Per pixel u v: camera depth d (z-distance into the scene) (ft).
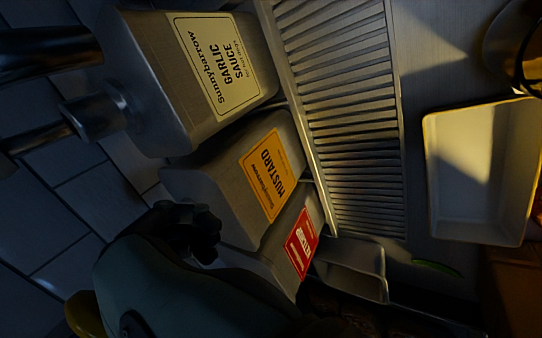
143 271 0.202
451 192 0.794
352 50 0.676
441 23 0.548
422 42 0.596
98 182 0.846
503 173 0.656
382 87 0.699
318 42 0.749
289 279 0.867
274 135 0.832
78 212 0.785
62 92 0.763
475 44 0.533
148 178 1.031
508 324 0.603
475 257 0.911
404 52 0.636
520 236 0.654
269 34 0.734
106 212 0.863
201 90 0.544
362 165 0.955
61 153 0.748
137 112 0.519
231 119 0.667
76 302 0.423
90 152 0.828
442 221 0.876
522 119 0.540
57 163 0.737
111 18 0.386
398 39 0.625
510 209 0.678
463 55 0.561
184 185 0.669
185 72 0.504
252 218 0.690
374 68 0.672
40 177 0.703
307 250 1.028
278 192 0.832
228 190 0.597
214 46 0.587
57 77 0.747
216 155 0.666
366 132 0.853
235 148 0.690
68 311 0.407
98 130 0.469
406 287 1.276
